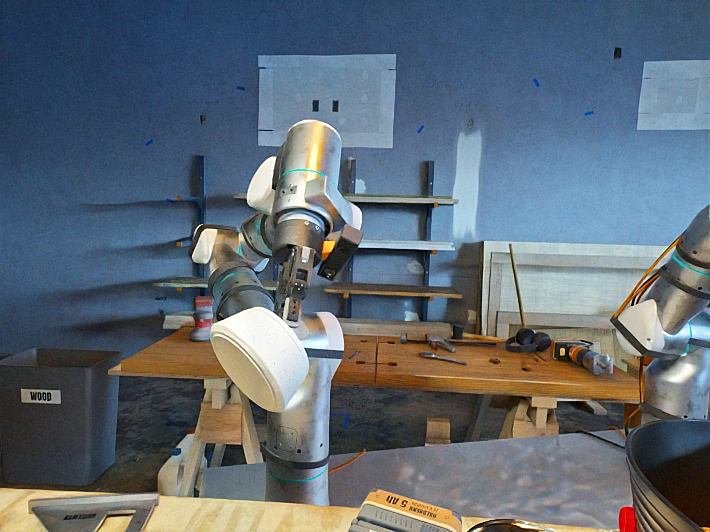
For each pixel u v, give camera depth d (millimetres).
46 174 4261
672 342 1034
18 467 2343
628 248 3841
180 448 2161
